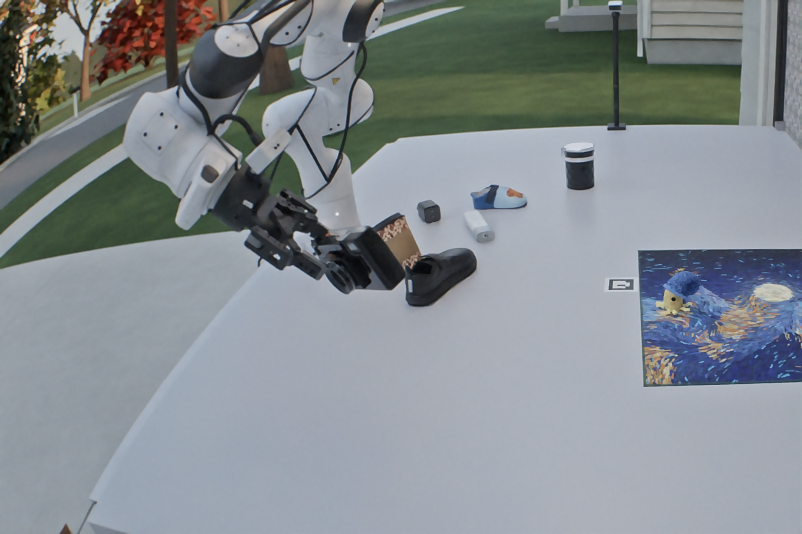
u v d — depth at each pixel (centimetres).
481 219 149.3
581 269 132.5
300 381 98.4
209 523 69.8
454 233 148.7
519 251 139.9
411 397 96.1
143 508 69.4
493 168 190.1
